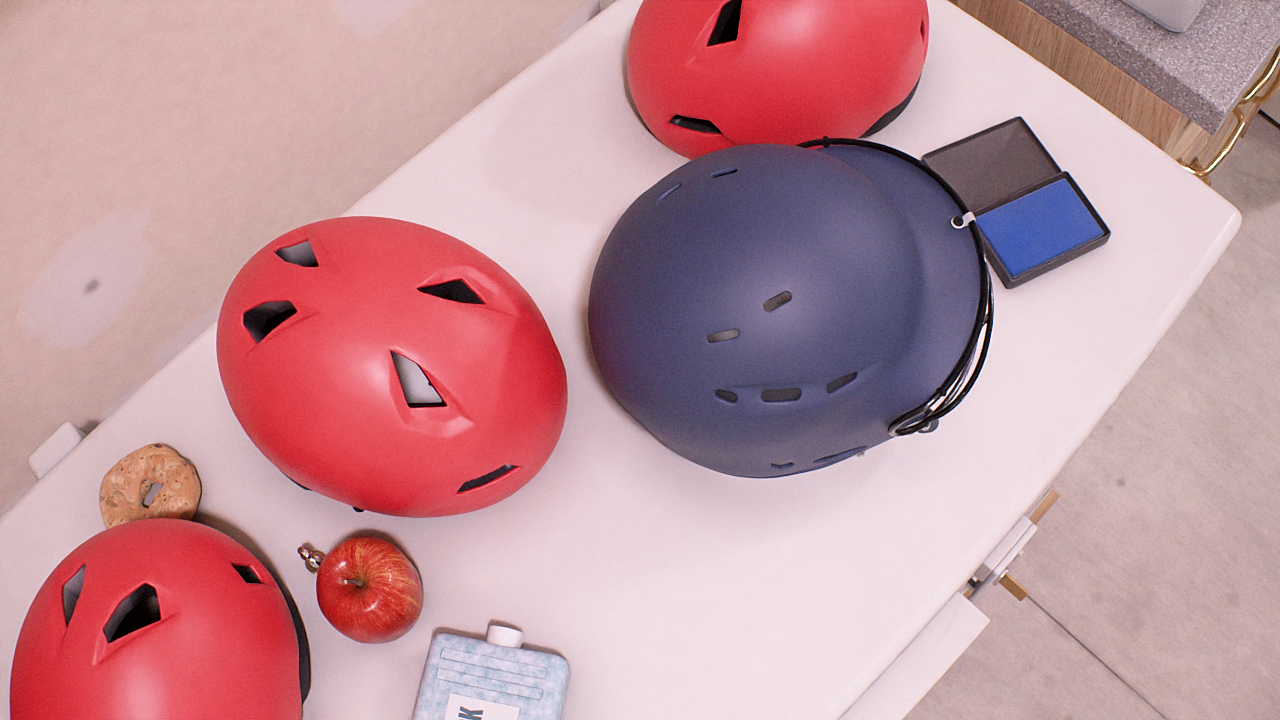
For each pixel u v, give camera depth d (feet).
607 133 3.142
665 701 2.375
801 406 2.183
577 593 2.516
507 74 3.821
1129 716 4.887
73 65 2.456
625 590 2.509
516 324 2.469
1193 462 5.485
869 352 2.175
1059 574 5.298
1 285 2.691
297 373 2.298
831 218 2.162
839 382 2.208
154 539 2.205
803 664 2.384
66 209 2.724
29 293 2.792
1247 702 4.812
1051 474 2.548
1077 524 5.412
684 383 2.193
